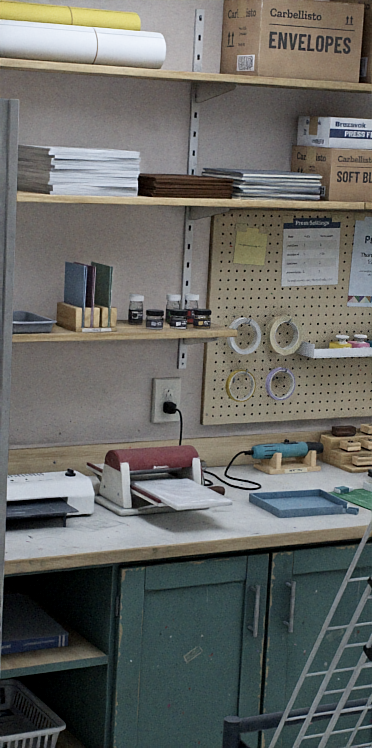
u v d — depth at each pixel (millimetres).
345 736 3819
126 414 4119
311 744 3772
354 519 3757
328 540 3665
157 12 3963
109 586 3453
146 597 3475
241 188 3902
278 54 3885
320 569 3688
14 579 3965
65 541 3433
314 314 4328
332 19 3934
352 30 3964
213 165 4116
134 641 3472
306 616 3700
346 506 3840
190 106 4049
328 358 4376
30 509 3540
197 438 4207
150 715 3535
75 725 3645
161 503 3573
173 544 3460
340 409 4427
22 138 3845
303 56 3917
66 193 3665
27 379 3963
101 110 3934
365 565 3751
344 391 4423
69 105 3890
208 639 3575
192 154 4065
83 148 3790
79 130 3915
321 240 4295
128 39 3684
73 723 3655
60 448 4009
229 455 4262
